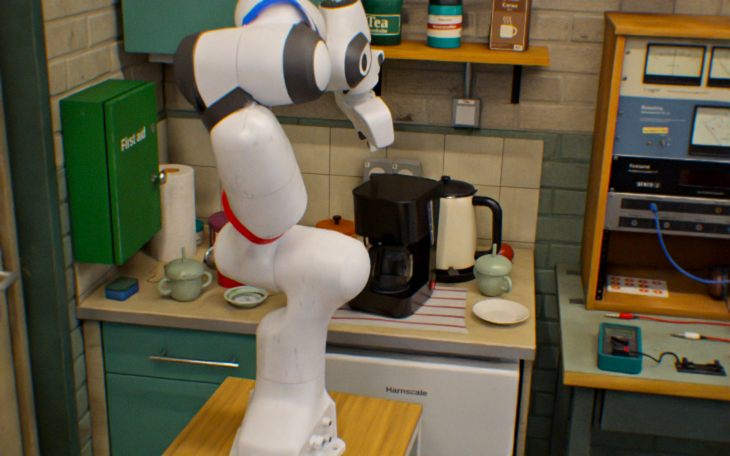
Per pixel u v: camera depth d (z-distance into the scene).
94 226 2.040
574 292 2.335
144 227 2.176
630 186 2.135
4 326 1.983
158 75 2.497
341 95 1.893
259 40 1.269
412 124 2.478
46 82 1.874
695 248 2.424
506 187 2.482
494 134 2.449
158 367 2.165
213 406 1.712
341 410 1.710
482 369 2.017
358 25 1.697
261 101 1.297
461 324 2.067
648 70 2.055
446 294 2.223
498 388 2.021
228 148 1.269
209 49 1.283
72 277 2.086
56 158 1.969
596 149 2.279
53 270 1.977
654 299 2.253
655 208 2.110
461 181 2.319
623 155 2.115
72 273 2.085
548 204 2.489
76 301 2.109
